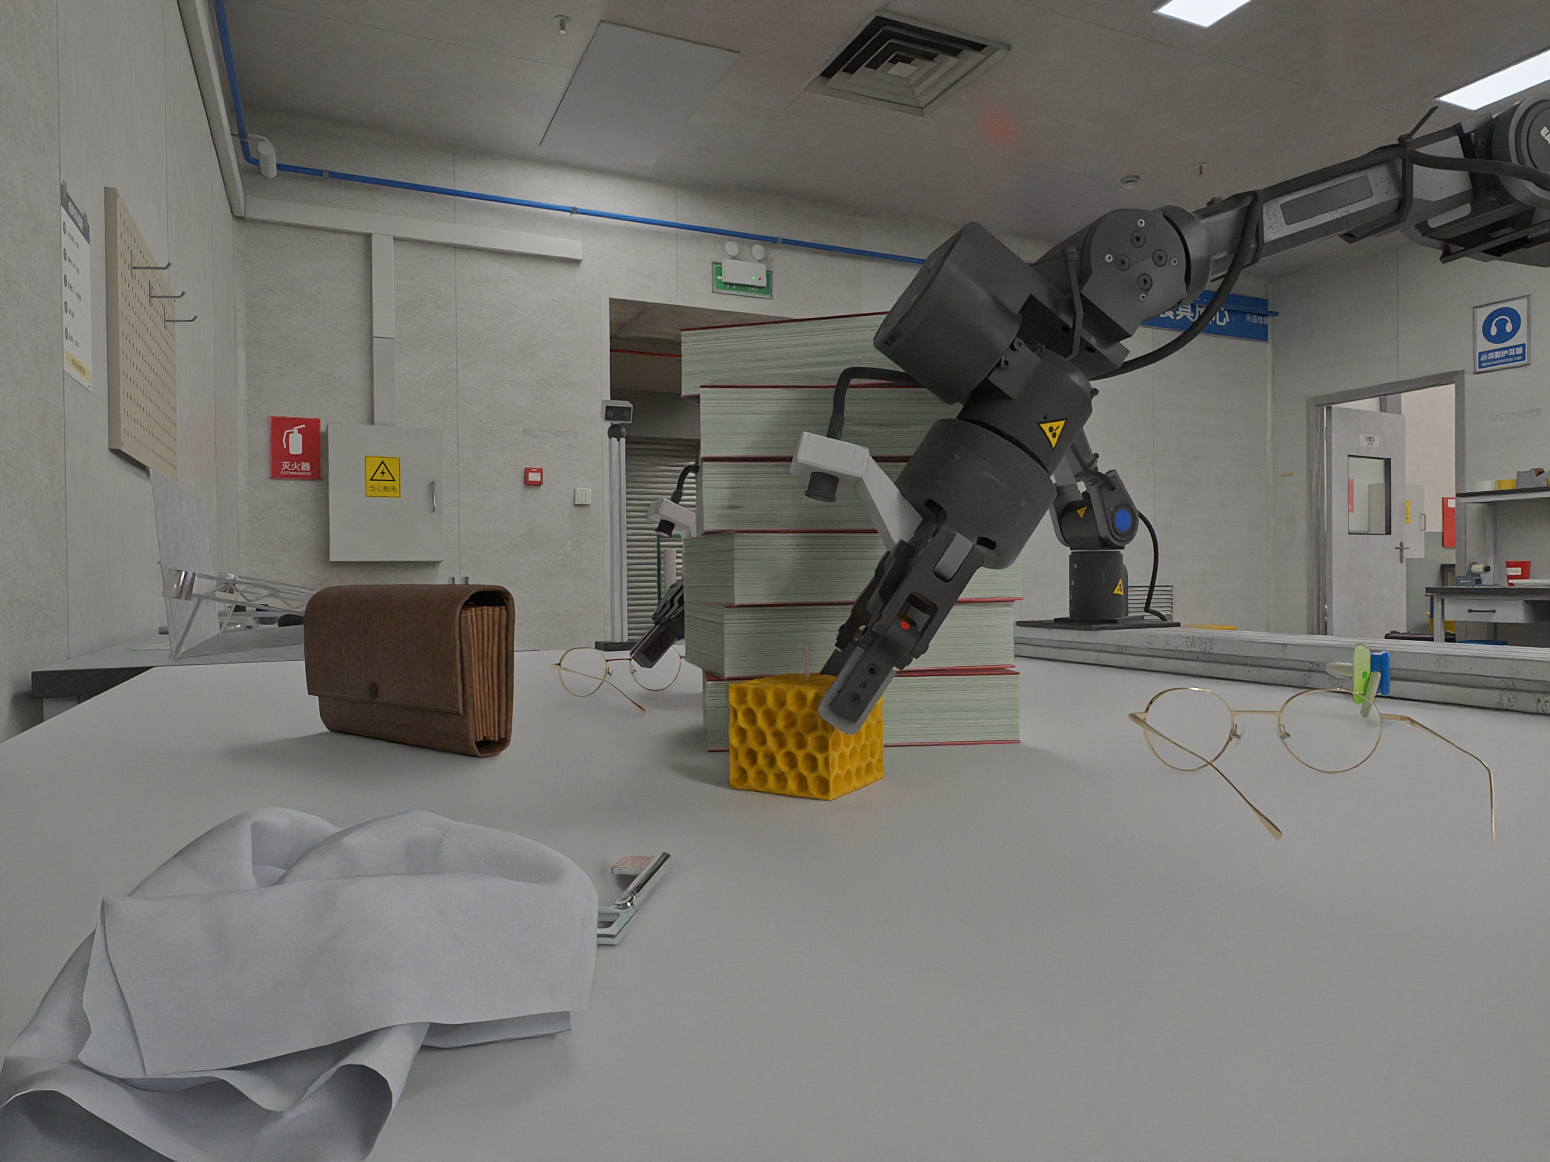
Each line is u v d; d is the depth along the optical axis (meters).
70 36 1.636
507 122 4.800
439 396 5.022
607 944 0.287
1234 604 7.428
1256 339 7.505
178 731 0.708
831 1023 0.237
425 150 4.988
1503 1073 0.210
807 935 0.295
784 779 0.487
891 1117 0.196
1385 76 4.442
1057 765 0.550
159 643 1.822
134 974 0.191
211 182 3.726
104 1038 0.192
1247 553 7.484
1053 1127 0.192
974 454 0.485
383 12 3.857
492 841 0.246
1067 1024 0.235
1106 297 0.497
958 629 0.643
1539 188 0.557
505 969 0.215
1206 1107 0.198
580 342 5.325
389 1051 0.188
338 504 4.673
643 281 5.472
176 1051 0.195
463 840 0.245
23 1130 0.184
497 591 0.605
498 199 5.059
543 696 0.893
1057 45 4.151
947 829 0.415
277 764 0.577
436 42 4.077
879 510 0.502
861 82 4.421
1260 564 7.544
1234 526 7.425
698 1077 0.212
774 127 4.884
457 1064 0.219
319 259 4.785
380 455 4.750
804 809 0.453
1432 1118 0.193
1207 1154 0.182
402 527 4.793
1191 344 7.229
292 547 4.742
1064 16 3.935
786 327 0.623
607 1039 0.230
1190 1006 0.244
